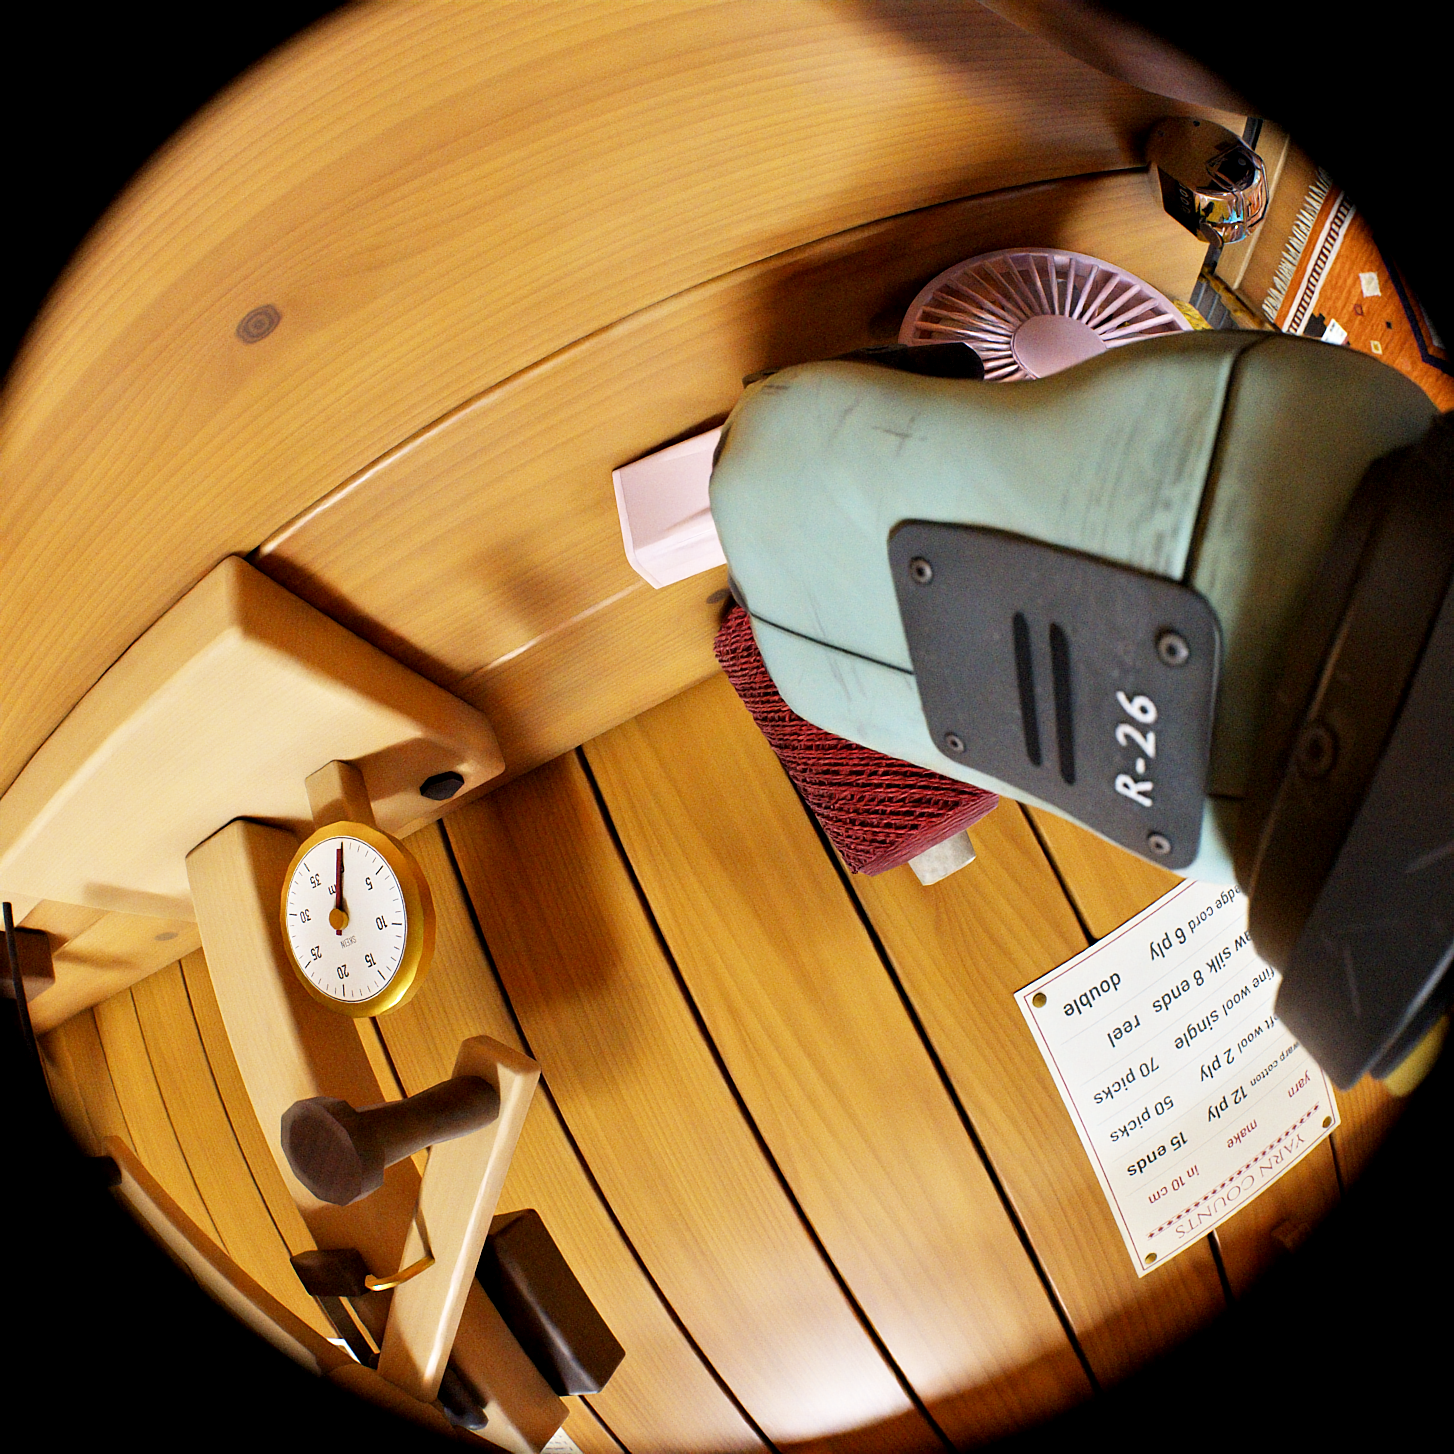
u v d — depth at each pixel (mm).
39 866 192
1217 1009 333
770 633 114
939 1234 325
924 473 73
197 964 461
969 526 70
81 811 186
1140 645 54
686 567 239
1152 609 52
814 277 199
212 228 97
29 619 143
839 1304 318
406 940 217
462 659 306
